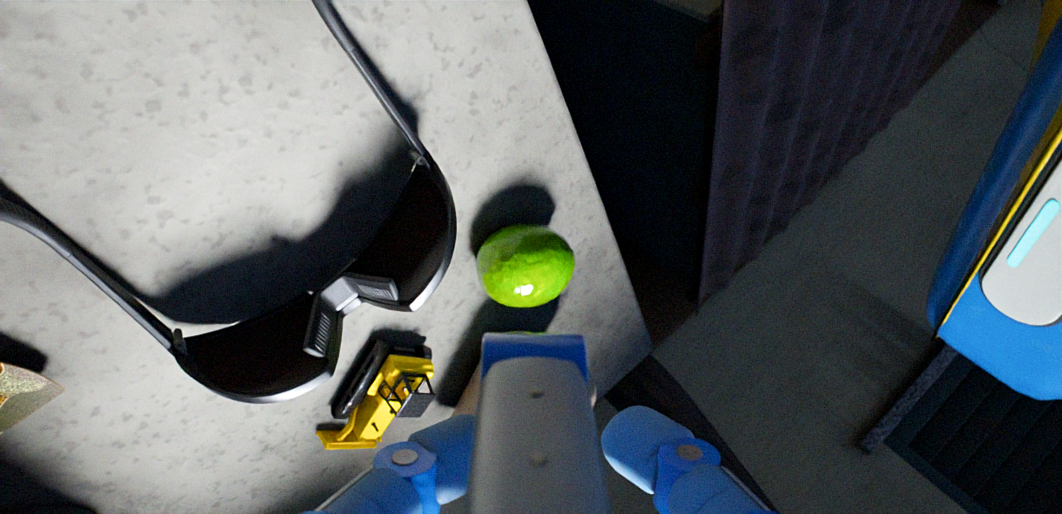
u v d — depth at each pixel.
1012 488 1.038
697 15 0.618
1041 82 0.130
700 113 0.761
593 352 0.507
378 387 0.332
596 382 0.547
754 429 1.218
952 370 1.170
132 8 0.170
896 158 1.446
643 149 0.988
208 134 0.209
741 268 1.426
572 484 0.067
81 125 0.179
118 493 0.276
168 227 0.219
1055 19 0.133
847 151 1.234
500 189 0.323
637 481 0.154
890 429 1.097
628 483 1.242
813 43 0.712
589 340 0.489
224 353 0.245
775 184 1.012
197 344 0.243
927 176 1.392
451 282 0.343
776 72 0.748
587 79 0.968
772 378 1.263
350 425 0.339
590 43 0.868
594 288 0.445
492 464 0.071
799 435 1.182
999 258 0.165
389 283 0.242
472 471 0.074
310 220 0.259
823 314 1.300
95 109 0.179
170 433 0.276
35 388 0.206
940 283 0.204
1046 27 0.141
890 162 1.446
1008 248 0.160
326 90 0.229
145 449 0.272
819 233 1.408
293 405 0.320
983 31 1.570
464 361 0.397
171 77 0.189
